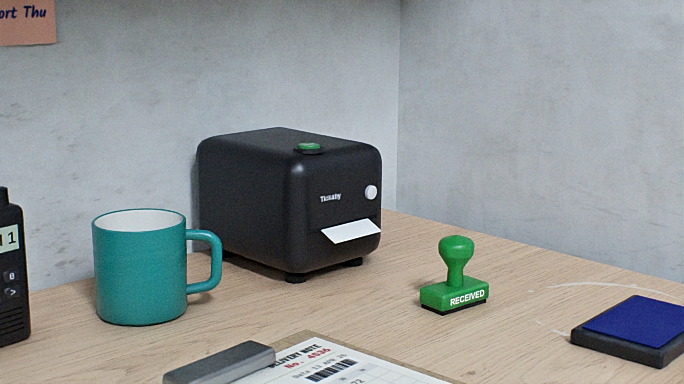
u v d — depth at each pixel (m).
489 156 1.150
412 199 1.251
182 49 0.993
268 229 0.925
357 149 0.949
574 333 0.787
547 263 1.008
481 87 1.142
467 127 1.167
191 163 1.027
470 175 1.175
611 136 1.027
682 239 0.987
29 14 0.866
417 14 1.196
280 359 0.740
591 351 0.777
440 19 1.171
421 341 0.795
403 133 1.245
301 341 0.777
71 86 0.912
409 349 0.778
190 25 0.995
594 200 1.055
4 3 0.848
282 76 1.096
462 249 0.852
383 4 1.192
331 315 0.852
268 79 1.082
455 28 1.157
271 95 1.089
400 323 0.834
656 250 1.010
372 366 0.729
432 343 0.791
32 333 0.804
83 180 0.938
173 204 1.019
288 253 0.912
